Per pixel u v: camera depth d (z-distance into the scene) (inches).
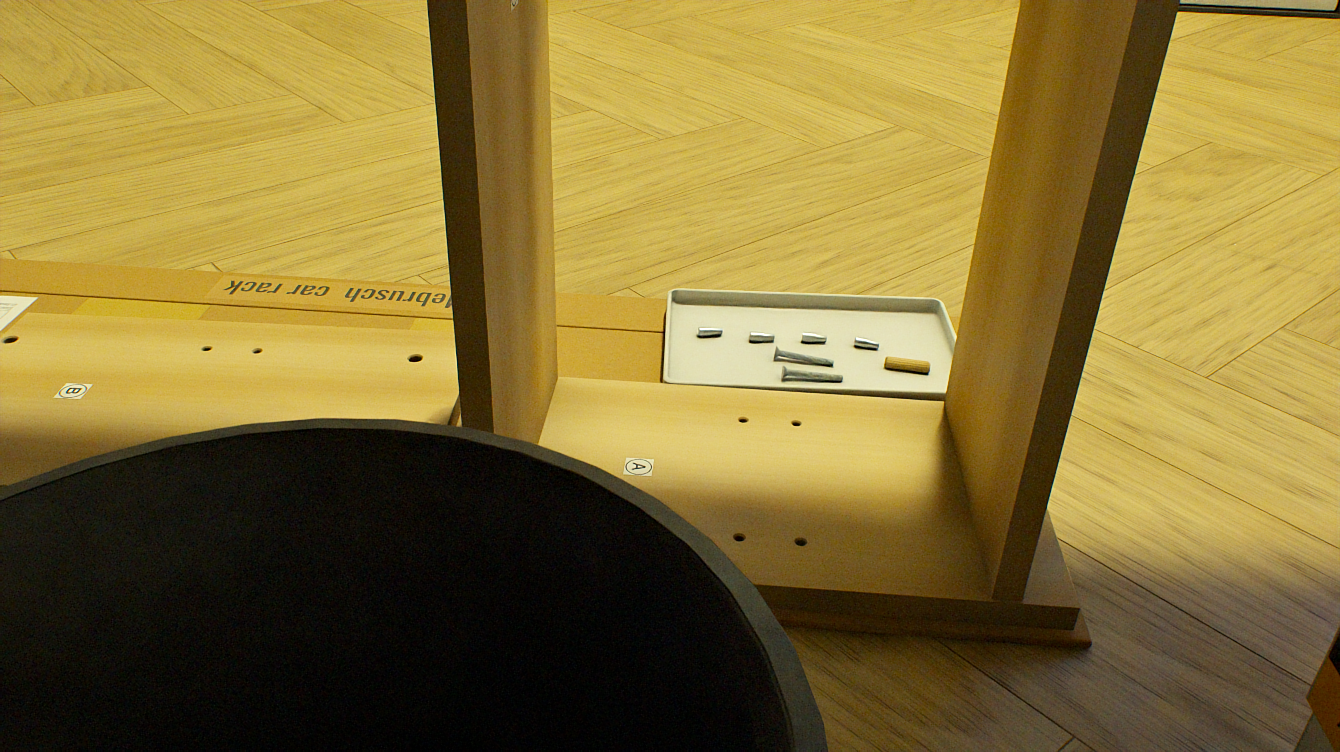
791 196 40.54
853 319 32.06
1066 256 18.35
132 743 11.55
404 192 39.85
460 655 12.09
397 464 11.09
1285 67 56.41
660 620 10.19
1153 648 21.93
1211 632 22.35
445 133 17.63
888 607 22.01
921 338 31.24
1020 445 20.41
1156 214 40.10
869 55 56.09
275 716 12.33
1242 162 44.79
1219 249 37.73
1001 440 21.80
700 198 40.15
